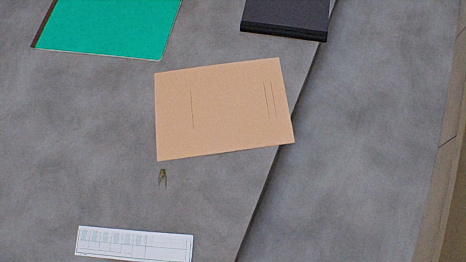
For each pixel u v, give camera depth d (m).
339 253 0.783
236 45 0.811
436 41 0.999
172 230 0.665
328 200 0.823
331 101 0.909
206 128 0.736
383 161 0.862
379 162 0.861
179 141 0.723
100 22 0.810
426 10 1.038
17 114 0.725
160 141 0.720
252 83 0.776
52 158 0.697
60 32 0.795
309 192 0.826
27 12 0.822
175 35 0.813
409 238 0.802
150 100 0.753
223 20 0.834
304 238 0.790
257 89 0.772
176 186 0.694
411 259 0.785
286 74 0.792
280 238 0.788
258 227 0.793
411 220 0.816
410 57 0.972
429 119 0.909
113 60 0.783
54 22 0.805
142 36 0.800
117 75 0.770
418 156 0.872
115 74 0.771
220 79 0.776
